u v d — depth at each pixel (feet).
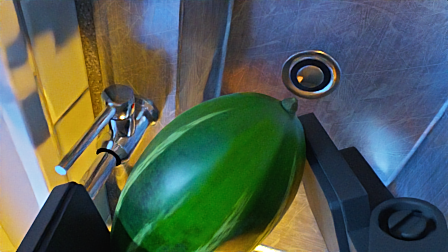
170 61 1.347
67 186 0.344
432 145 1.859
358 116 1.985
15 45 0.916
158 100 1.498
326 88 1.918
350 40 1.715
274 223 0.283
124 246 0.314
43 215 0.311
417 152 2.001
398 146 2.047
